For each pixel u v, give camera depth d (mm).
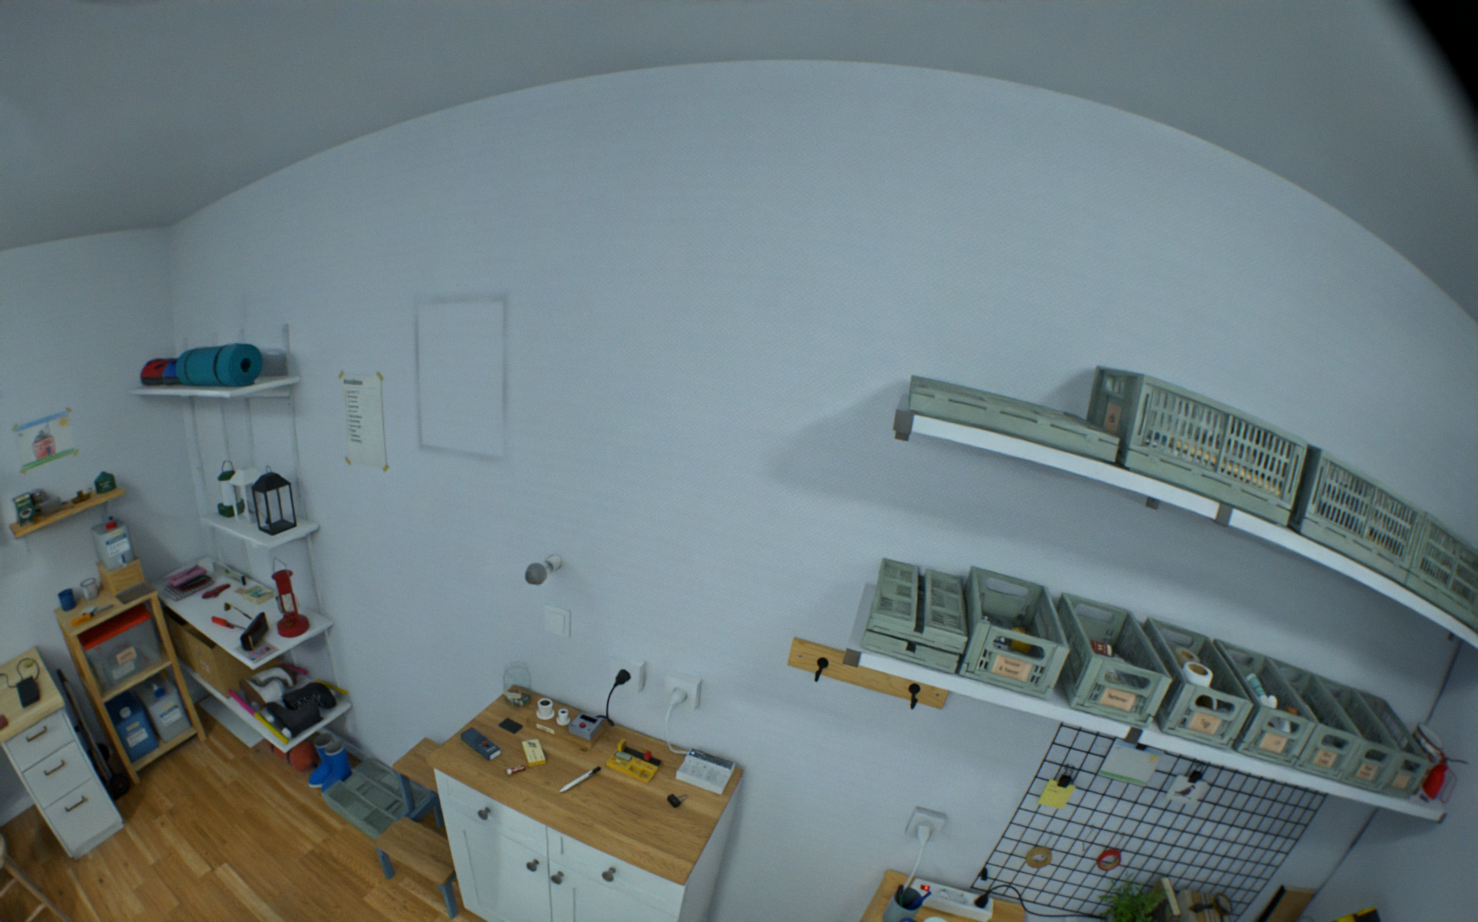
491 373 1451
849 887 1524
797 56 821
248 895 1816
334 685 2458
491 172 1227
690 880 1266
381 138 1319
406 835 1957
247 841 2048
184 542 2580
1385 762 417
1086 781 1080
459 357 1479
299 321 1734
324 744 2445
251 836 2077
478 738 1543
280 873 1944
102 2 316
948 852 1328
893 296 963
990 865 1278
